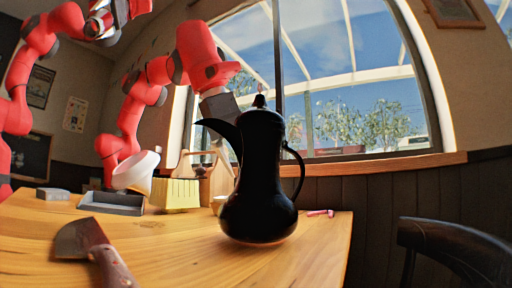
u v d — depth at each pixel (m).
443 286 0.325
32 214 0.156
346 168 0.620
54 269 0.078
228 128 0.290
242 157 0.297
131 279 0.094
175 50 0.402
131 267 0.140
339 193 0.643
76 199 0.389
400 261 0.461
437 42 0.482
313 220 0.443
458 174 0.401
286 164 0.914
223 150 0.401
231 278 0.154
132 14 0.373
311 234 0.314
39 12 1.195
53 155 1.943
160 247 0.213
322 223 0.401
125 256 0.160
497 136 0.298
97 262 0.112
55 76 1.940
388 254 0.494
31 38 0.291
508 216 0.206
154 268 0.151
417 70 0.630
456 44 0.425
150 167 0.542
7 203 0.130
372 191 0.579
